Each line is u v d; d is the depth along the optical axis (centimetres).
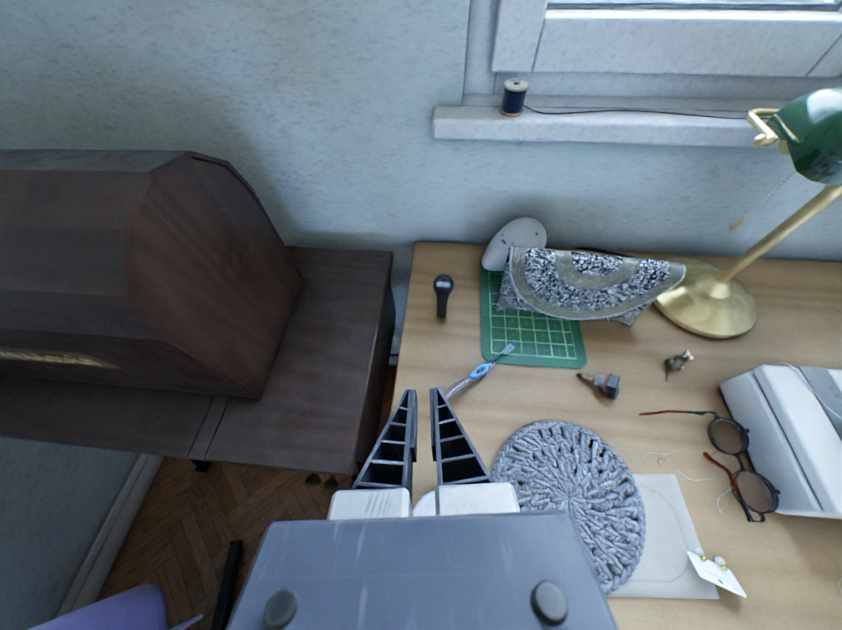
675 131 39.3
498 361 49.7
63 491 82.4
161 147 52.8
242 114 46.8
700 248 61.0
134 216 25.3
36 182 26.6
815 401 36.8
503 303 53.0
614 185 51.2
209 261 34.1
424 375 49.2
